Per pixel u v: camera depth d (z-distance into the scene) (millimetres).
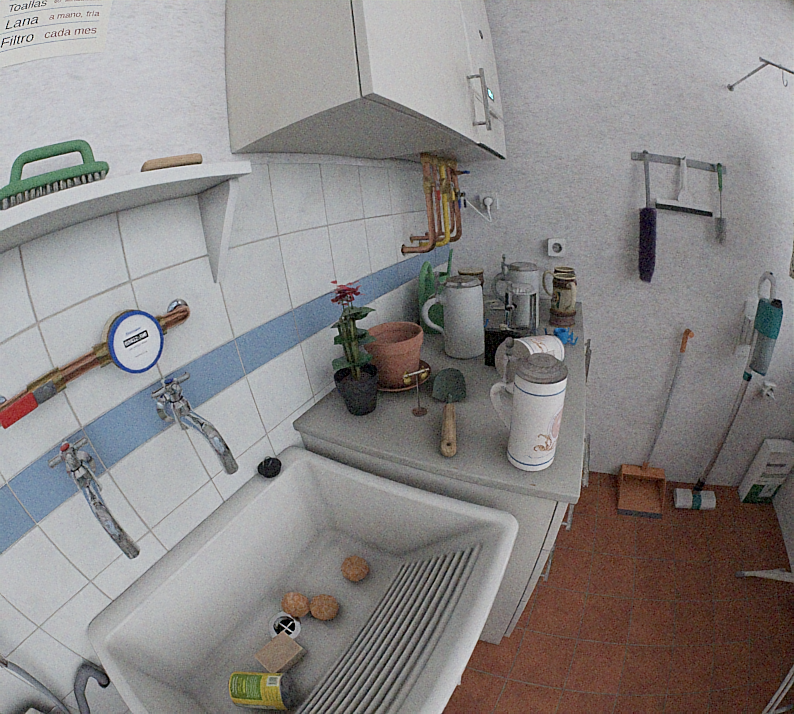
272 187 553
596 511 1269
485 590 352
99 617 250
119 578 313
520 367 458
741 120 545
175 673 308
